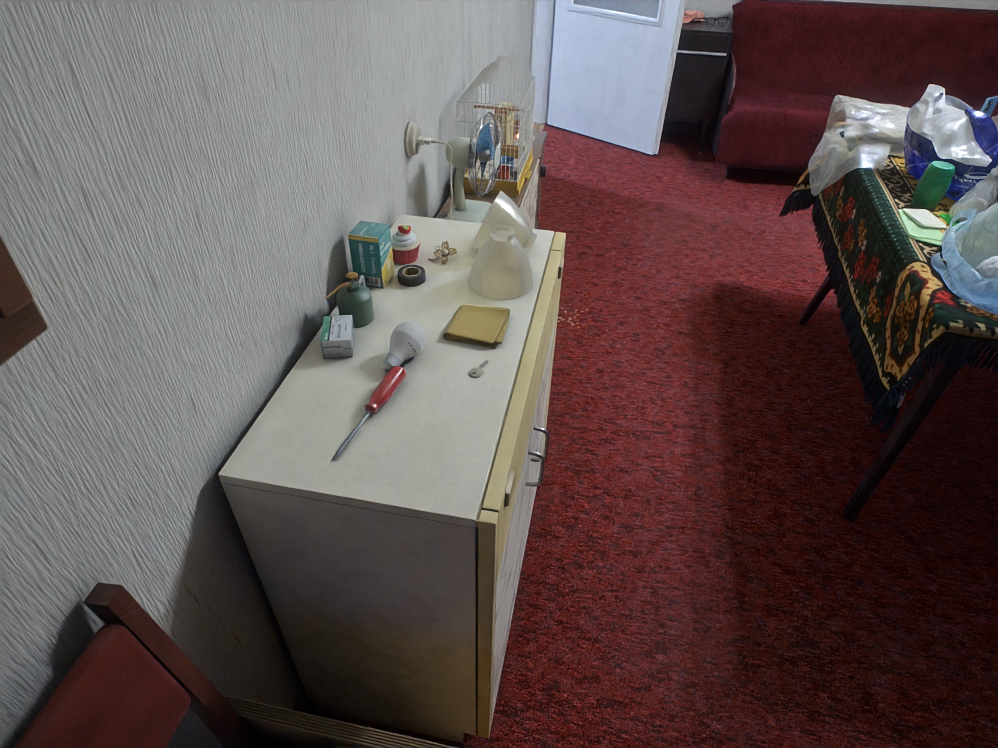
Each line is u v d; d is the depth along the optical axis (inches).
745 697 56.72
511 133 86.74
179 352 31.25
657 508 72.74
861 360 64.17
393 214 59.83
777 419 84.47
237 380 36.88
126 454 28.56
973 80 140.96
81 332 25.04
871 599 64.38
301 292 43.34
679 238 123.06
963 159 64.25
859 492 70.16
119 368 27.37
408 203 63.87
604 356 94.21
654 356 94.43
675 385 89.42
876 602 64.13
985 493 75.33
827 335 99.31
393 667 46.15
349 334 42.26
